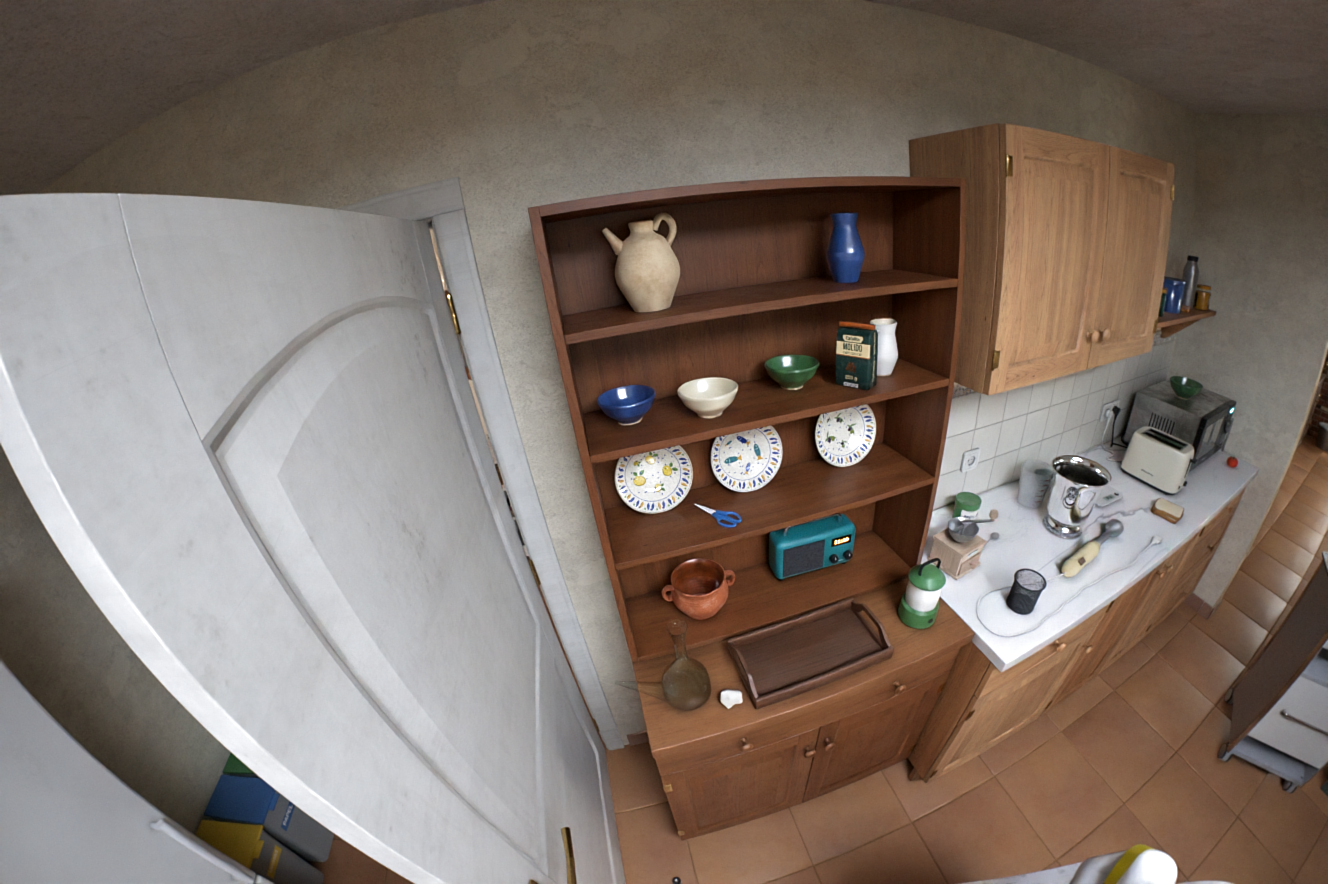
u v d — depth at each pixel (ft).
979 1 2.363
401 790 1.102
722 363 3.569
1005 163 2.367
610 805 4.598
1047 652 3.330
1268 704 2.307
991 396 4.395
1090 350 3.188
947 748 3.701
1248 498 3.970
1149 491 4.167
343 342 1.521
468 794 1.563
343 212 1.564
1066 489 3.783
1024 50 2.933
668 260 2.643
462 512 2.537
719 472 3.782
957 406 4.332
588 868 2.789
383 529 1.554
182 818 2.892
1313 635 1.990
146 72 1.447
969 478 4.821
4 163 1.157
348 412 1.465
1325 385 6.433
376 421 1.679
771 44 2.705
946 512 4.793
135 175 2.045
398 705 1.313
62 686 2.183
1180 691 3.898
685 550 3.273
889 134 3.118
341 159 2.479
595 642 4.618
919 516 3.837
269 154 2.326
